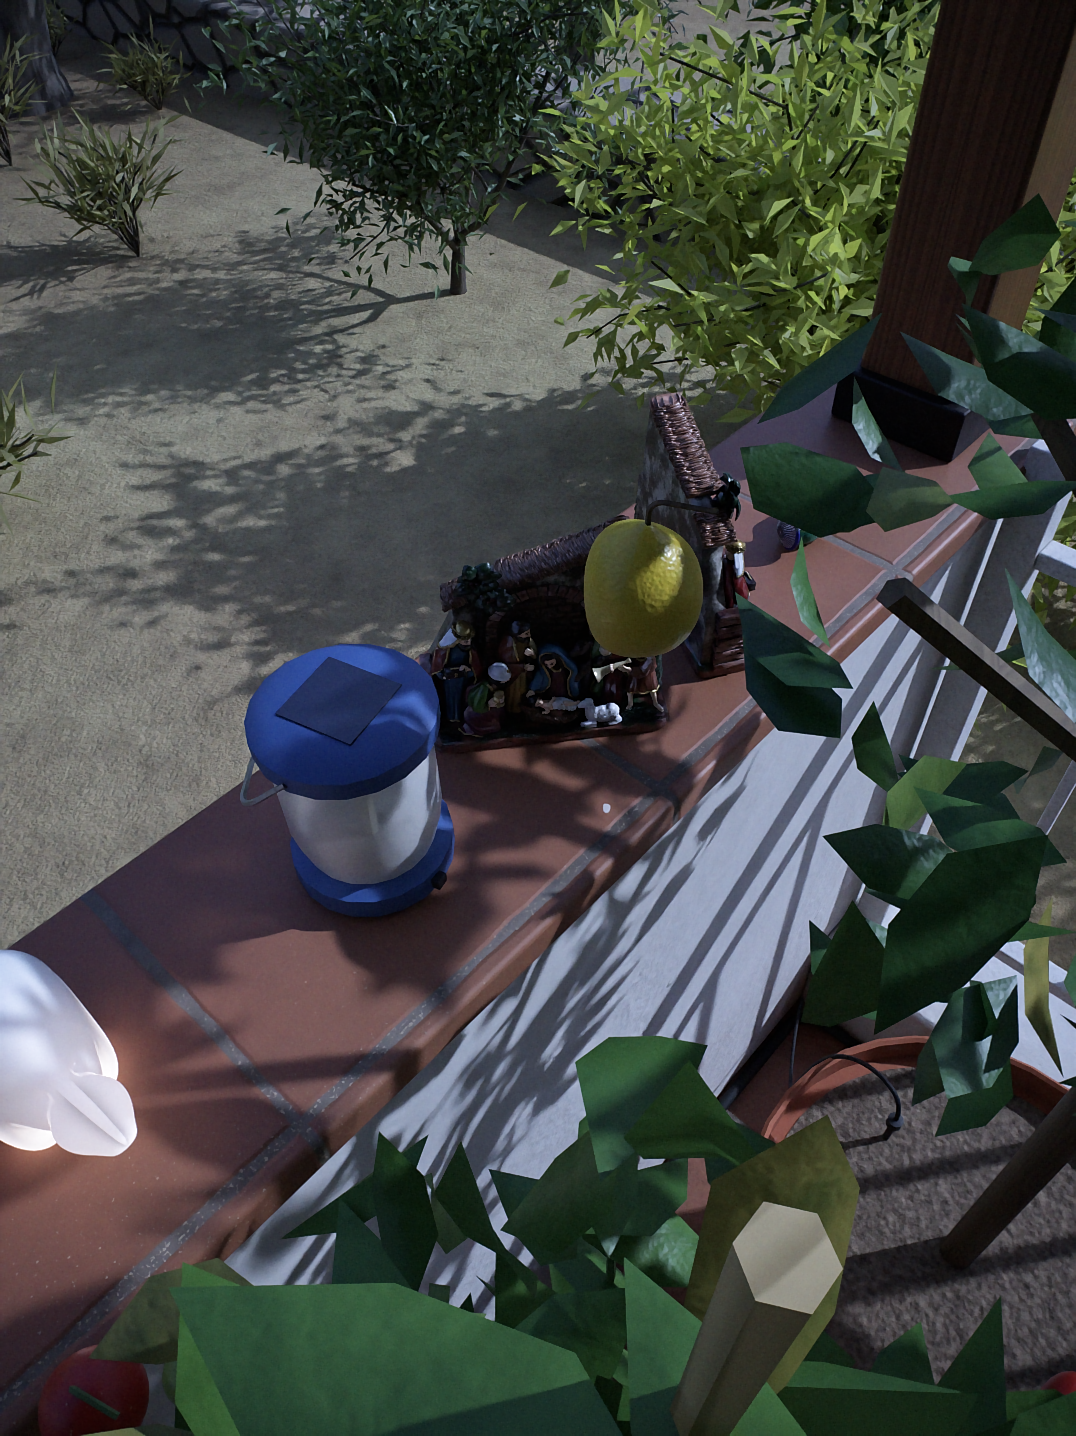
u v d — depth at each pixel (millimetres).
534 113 2621
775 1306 93
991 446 666
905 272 868
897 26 2036
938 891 386
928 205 825
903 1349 447
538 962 685
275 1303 165
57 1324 486
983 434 959
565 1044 817
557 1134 933
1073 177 2167
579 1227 333
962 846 477
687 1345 168
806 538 844
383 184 2567
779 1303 93
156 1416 596
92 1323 486
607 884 664
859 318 1932
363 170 2522
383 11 2573
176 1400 257
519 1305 374
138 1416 391
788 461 459
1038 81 726
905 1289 1001
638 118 1976
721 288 1883
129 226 3291
